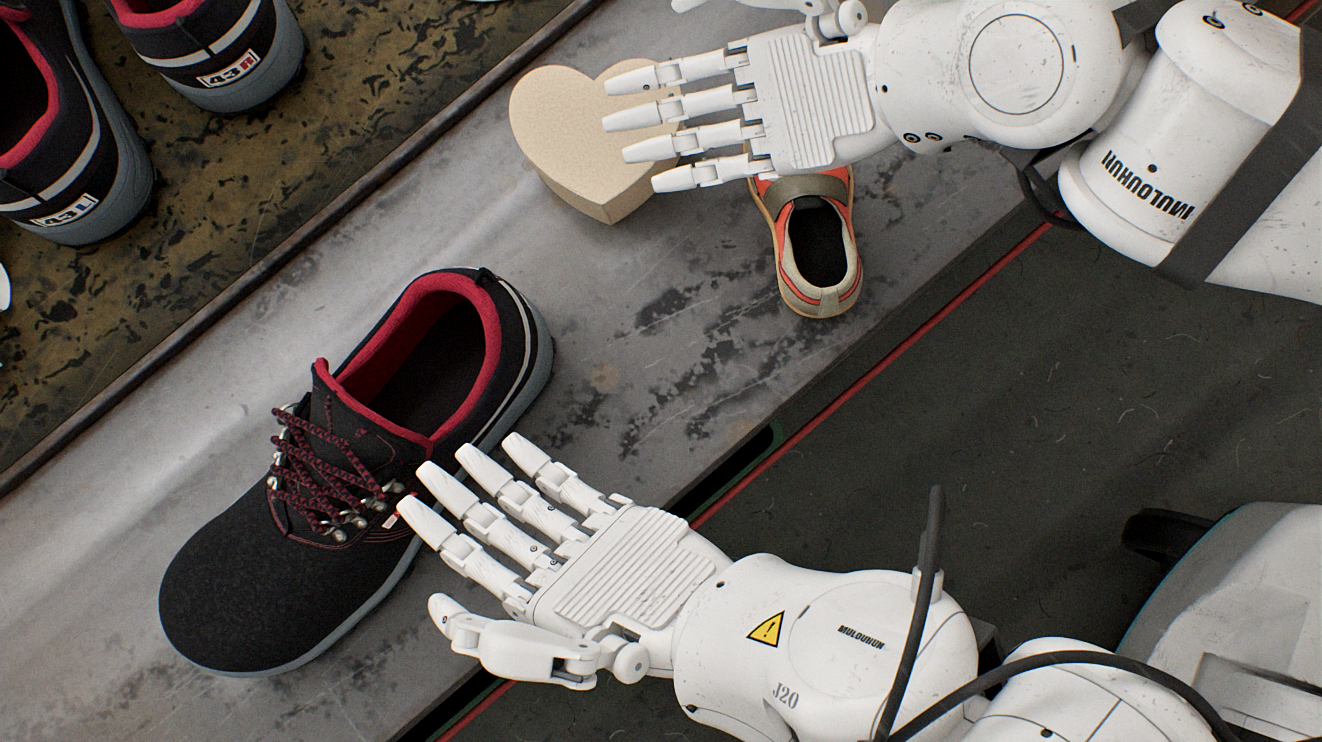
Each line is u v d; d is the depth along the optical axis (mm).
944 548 1522
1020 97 537
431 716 1522
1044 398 1539
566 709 1522
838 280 802
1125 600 1504
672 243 819
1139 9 525
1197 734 423
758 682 475
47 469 822
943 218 812
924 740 449
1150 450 1524
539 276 821
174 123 847
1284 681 1195
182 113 848
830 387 1554
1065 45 516
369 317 823
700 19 837
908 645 415
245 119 845
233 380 823
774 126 674
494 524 617
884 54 586
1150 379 1535
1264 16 528
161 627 805
